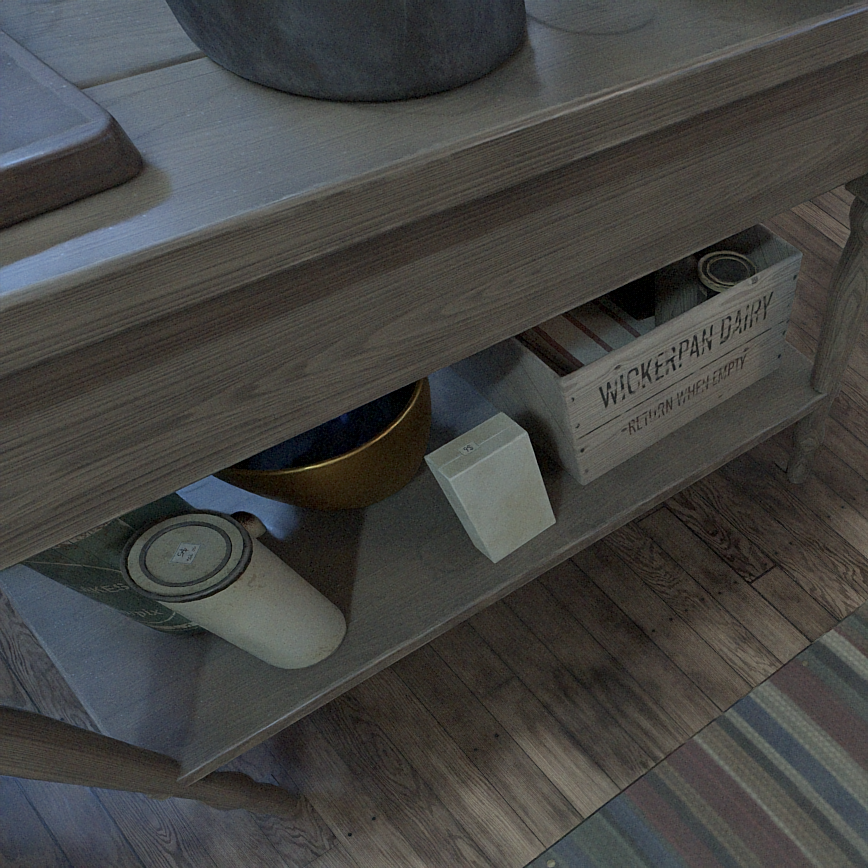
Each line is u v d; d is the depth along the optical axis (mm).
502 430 575
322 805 773
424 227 362
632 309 818
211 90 301
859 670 902
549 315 465
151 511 519
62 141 252
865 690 891
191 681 615
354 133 298
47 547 363
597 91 328
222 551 494
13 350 256
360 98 302
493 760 812
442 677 848
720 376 762
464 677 851
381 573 677
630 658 883
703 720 858
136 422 343
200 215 269
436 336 419
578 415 642
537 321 462
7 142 249
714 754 837
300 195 280
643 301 813
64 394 313
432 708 831
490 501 611
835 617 937
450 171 310
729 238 744
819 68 402
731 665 892
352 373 401
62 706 789
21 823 736
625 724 846
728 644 904
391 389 428
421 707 830
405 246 363
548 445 730
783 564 963
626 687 866
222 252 276
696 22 362
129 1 321
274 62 288
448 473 553
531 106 319
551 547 708
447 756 809
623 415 692
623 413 689
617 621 902
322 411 408
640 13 360
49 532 358
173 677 615
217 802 649
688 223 482
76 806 748
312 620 587
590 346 750
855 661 907
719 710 866
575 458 697
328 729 808
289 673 627
